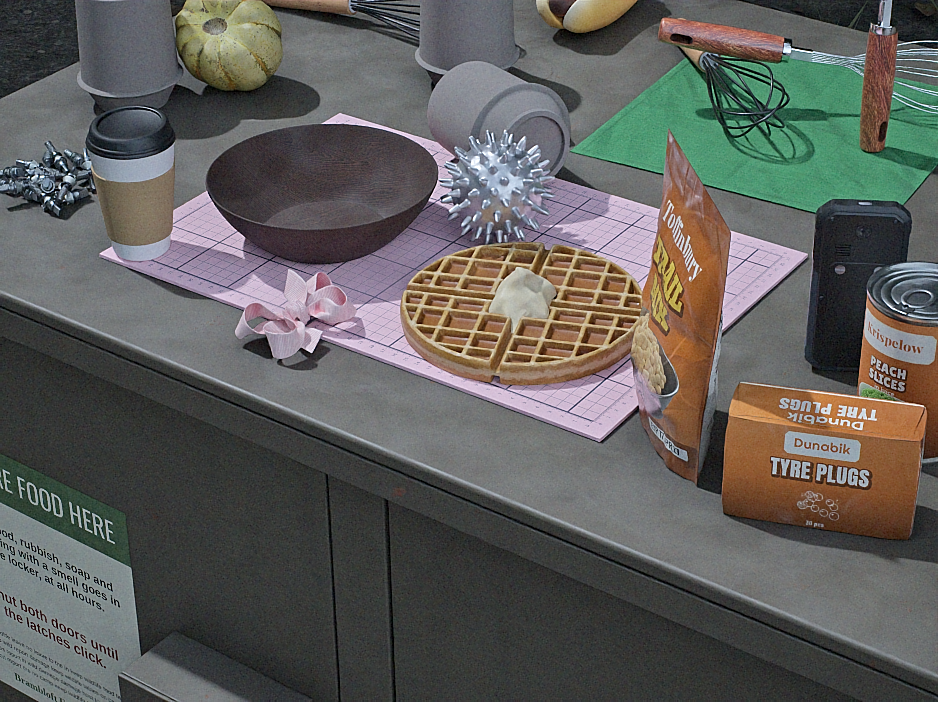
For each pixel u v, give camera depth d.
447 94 1.669
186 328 1.500
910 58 1.891
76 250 1.600
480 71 1.669
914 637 1.198
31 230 1.629
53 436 1.653
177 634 1.666
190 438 1.546
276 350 1.452
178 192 1.681
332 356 1.465
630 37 1.938
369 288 1.539
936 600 1.227
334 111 1.808
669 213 1.323
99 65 1.775
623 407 1.400
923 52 1.763
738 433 1.266
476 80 1.657
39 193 1.653
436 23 1.797
